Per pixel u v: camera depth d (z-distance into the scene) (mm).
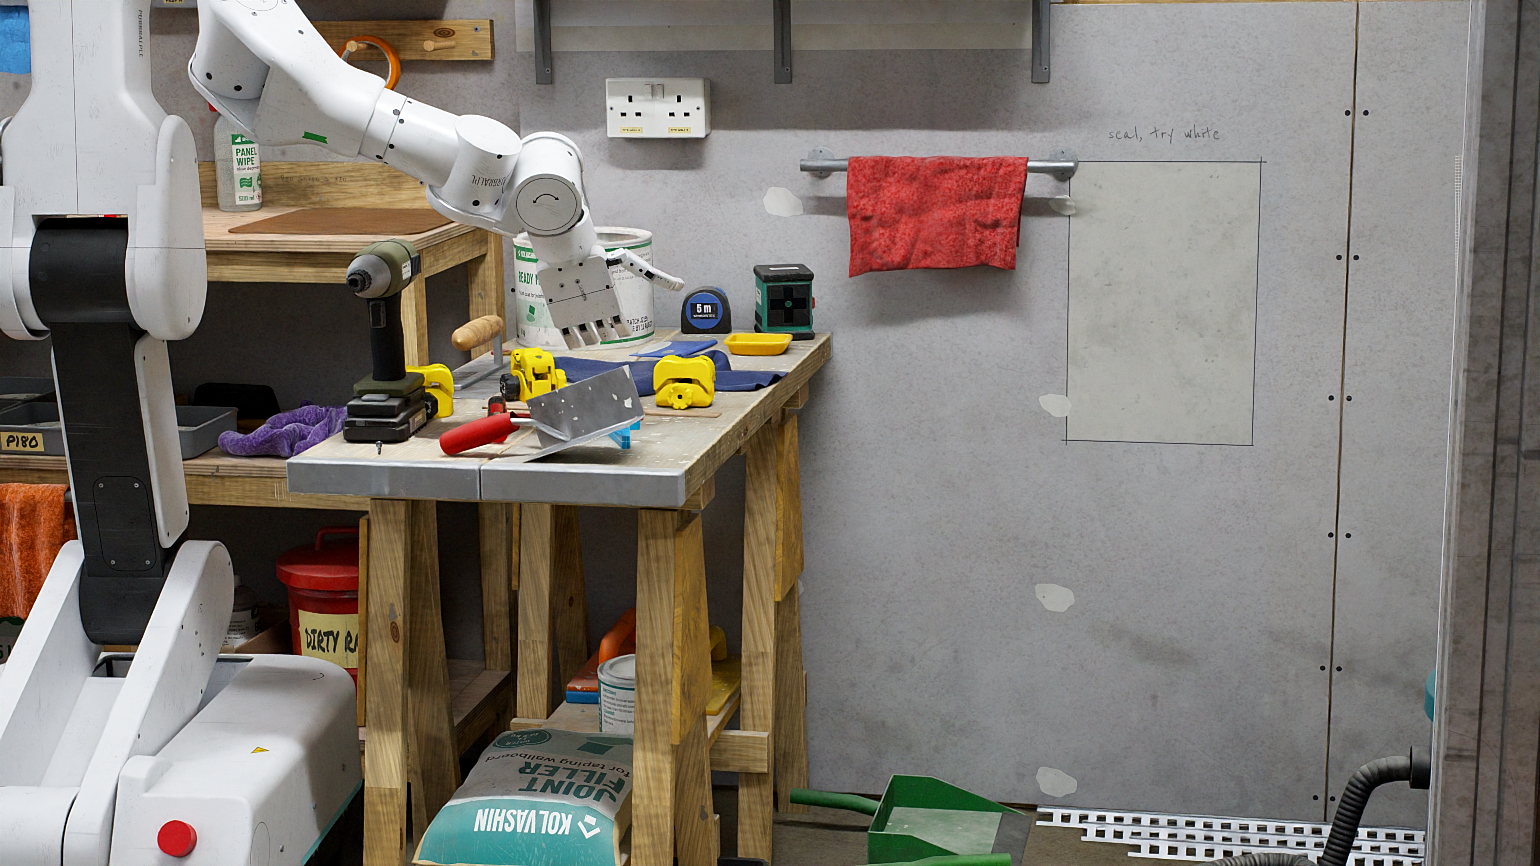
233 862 2460
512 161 2412
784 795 3404
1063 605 3325
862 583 3382
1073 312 3229
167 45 3508
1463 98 3059
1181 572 3279
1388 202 3108
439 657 2747
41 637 2695
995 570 3335
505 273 3475
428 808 2839
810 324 3194
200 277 2732
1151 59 3132
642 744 2567
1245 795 3331
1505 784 965
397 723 2626
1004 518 3316
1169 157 3155
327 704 2792
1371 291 3138
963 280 3252
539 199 2424
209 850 2466
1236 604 3273
